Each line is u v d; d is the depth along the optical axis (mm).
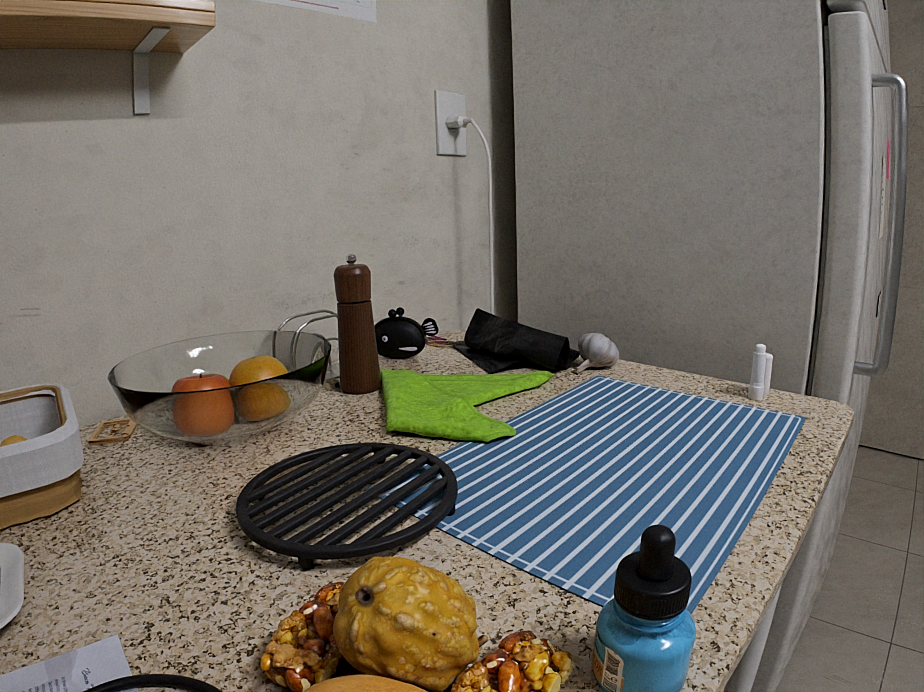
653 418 592
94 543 366
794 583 784
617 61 838
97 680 238
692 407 617
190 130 660
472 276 1094
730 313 797
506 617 307
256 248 759
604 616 253
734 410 600
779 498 413
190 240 686
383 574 244
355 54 821
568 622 300
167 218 659
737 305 787
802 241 701
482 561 362
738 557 345
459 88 993
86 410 613
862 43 584
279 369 595
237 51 683
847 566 1335
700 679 247
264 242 766
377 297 931
